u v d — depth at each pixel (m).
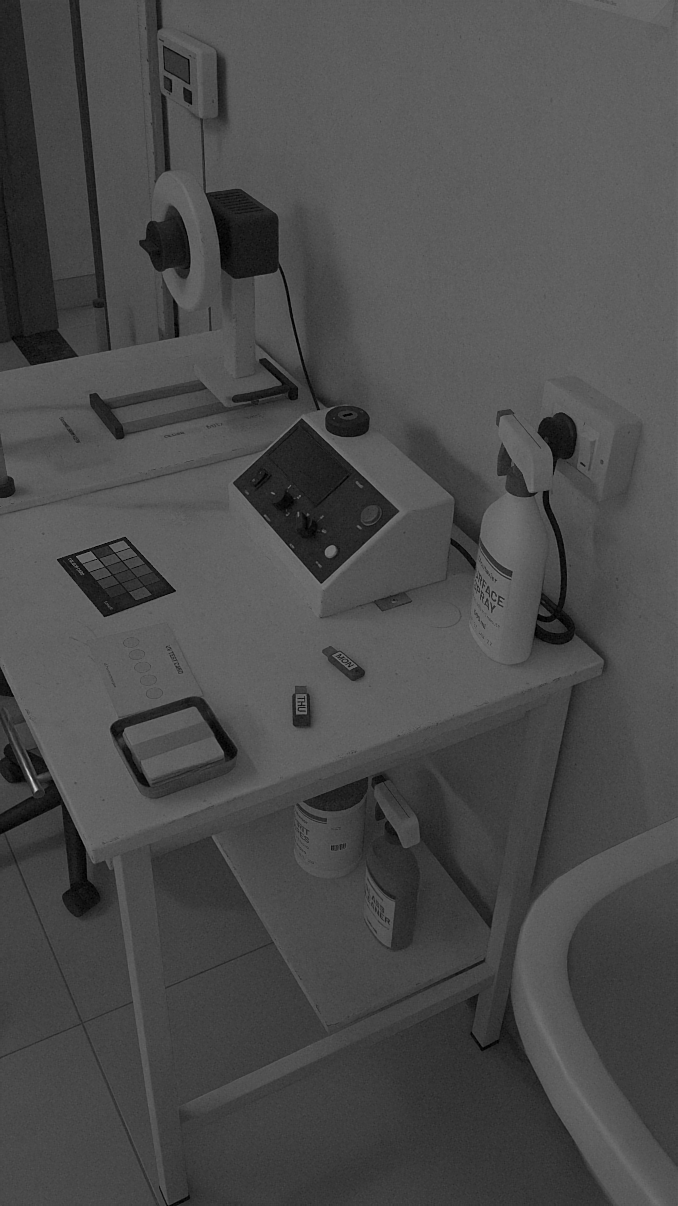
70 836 1.881
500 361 1.288
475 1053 1.695
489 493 1.383
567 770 1.398
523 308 1.223
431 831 1.799
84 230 3.678
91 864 1.954
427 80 1.263
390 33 1.300
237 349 1.617
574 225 1.114
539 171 1.138
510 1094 1.644
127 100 2.110
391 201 1.398
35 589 1.311
